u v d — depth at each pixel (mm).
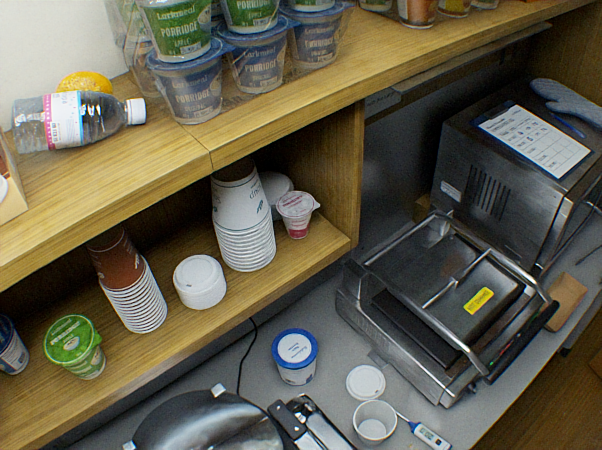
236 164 712
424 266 1153
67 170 483
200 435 744
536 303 1132
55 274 752
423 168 1385
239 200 701
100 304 769
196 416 774
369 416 1062
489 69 1319
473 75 1277
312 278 1324
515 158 1109
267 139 533
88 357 625
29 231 419
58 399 640
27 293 730
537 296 1147
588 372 1997
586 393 1920
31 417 615
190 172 487
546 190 1045
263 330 1272
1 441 582
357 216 815
